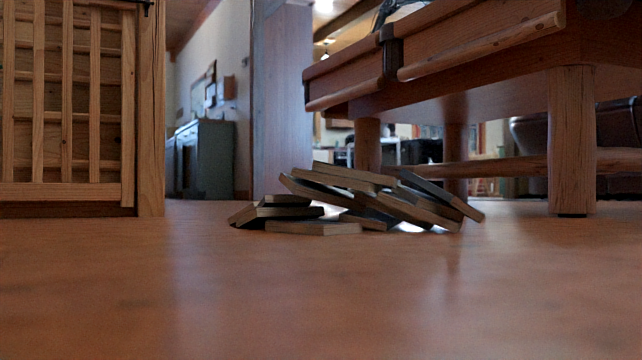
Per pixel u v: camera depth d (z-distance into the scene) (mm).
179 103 9445
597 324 343
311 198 1187
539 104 2628
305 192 1178
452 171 2878
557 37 1844
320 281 510
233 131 6269
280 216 1245
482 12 1885
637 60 1873
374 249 799
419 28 2192
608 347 292
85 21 2858
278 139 5936
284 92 5975
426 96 2515
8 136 1753
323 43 8656
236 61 6267
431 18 2089
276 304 405
